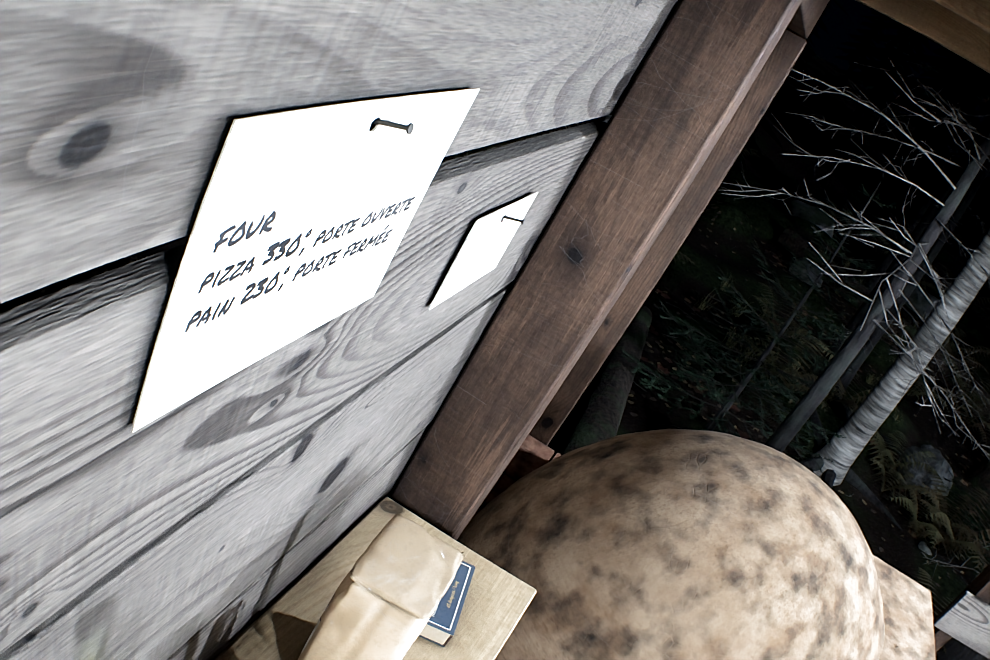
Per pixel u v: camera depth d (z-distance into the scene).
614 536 1.383
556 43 0.480
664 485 1.440
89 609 0.355
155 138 0.213
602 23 0.538
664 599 1.290
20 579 0.275
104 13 0.163
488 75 0.416
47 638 0.325
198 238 0.258
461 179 0.488
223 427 0.389
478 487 0.929
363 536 0.869
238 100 0.238
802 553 1.341
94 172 0.197
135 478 0.329
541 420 2.246
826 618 1.297
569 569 1.377
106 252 0.223
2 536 0.248
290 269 0.340
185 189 0.242
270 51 0.236
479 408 0.896
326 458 0.609
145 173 0.218
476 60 0.389
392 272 0.482
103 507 0.314
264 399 0.418
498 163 0.541
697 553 1.325
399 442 0.834
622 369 4.248
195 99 0.218
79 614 0.347
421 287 0.557
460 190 0.500
